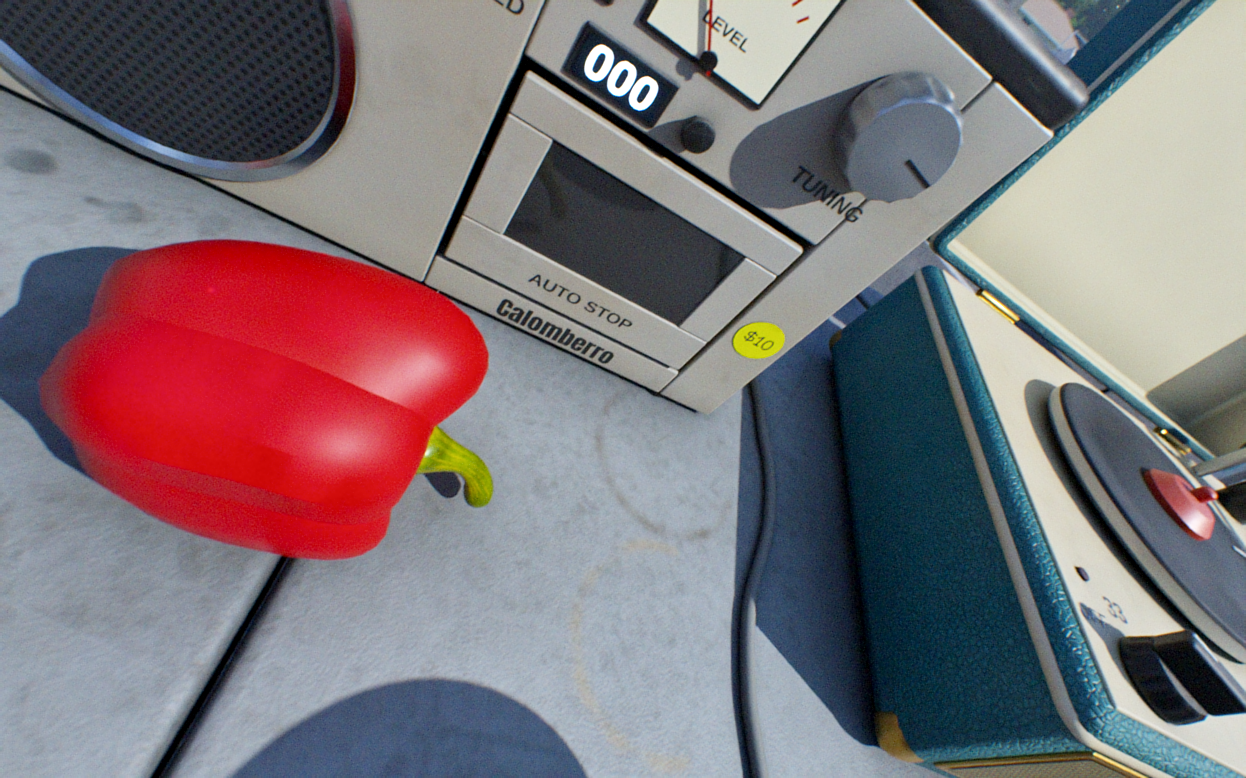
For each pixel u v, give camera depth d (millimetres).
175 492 122
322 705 146
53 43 173
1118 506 244
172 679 134
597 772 173
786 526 282
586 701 183
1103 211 374
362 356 128
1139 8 301
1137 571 247
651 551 229
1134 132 345
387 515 151
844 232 203
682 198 195
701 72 166
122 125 191
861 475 307
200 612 143
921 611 238
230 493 121
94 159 192
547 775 165
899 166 168
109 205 187
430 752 153
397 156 192
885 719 228
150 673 133
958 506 247
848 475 317
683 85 169
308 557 145
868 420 323
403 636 164
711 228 203
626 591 213
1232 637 231
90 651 130
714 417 298
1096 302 413
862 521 290
